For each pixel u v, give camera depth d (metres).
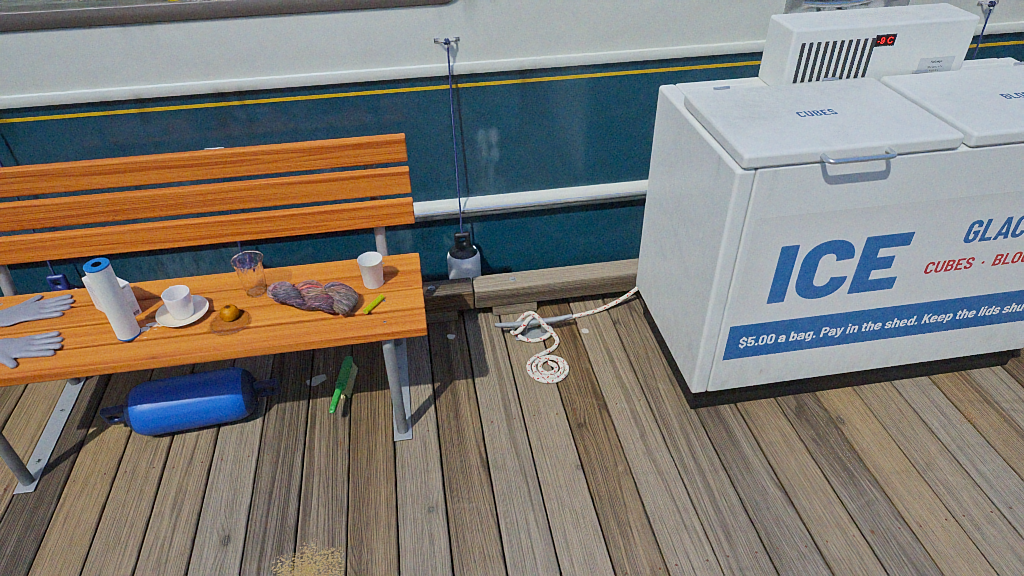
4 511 2.054
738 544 1.925
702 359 2.123
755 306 2.022
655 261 2.415
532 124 2.660
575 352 2.561
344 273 2.193
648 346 2.581
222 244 2.751
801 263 1.949
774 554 1.900
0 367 1.872
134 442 2.252
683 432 2.249
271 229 2.133
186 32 2.257
